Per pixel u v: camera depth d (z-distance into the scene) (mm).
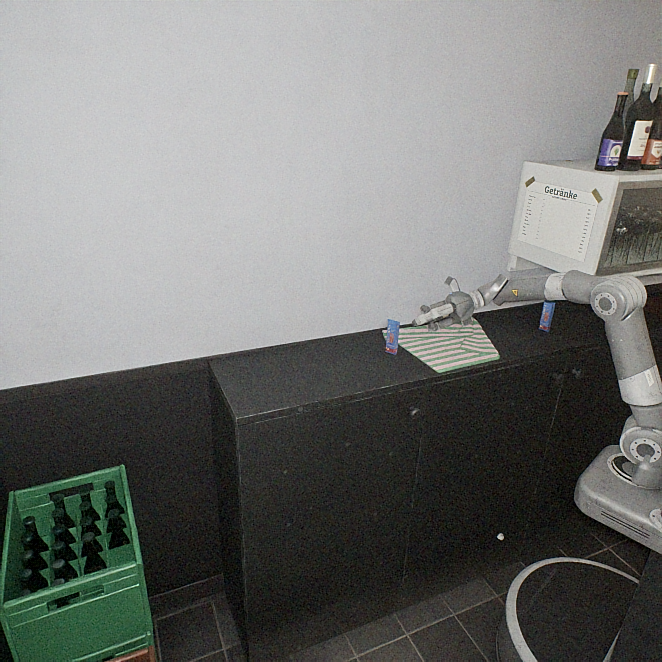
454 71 1579
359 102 1494
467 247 1865
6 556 1245
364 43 1436
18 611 1148
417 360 1647
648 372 1298
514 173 1824
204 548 1901
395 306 1834
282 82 1386
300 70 1393
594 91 1830
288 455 1439
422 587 1962
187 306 1518
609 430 2079
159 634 1848
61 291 1360
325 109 1462
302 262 1617
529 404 1799
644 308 2415
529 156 1822
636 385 1310
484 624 1925
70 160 1254
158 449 1662
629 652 1464
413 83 1540
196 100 1317
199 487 1787
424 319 1612
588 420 1989
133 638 1323
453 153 1690
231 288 1553
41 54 1153
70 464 1558
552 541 2236
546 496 2075
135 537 1310
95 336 1442
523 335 1850
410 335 1810
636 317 1284
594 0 1686
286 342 1705
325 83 1434
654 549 1258
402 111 1560
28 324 1358
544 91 1743
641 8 1775
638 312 1285
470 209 1805
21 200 1245
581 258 1654
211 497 1825
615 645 1491
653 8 1796
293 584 1654
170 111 1303
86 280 1375
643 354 1294
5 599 1161
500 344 1775
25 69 1152
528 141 1795
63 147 1238
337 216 1605
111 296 1418
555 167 1698
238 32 1297
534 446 1908
